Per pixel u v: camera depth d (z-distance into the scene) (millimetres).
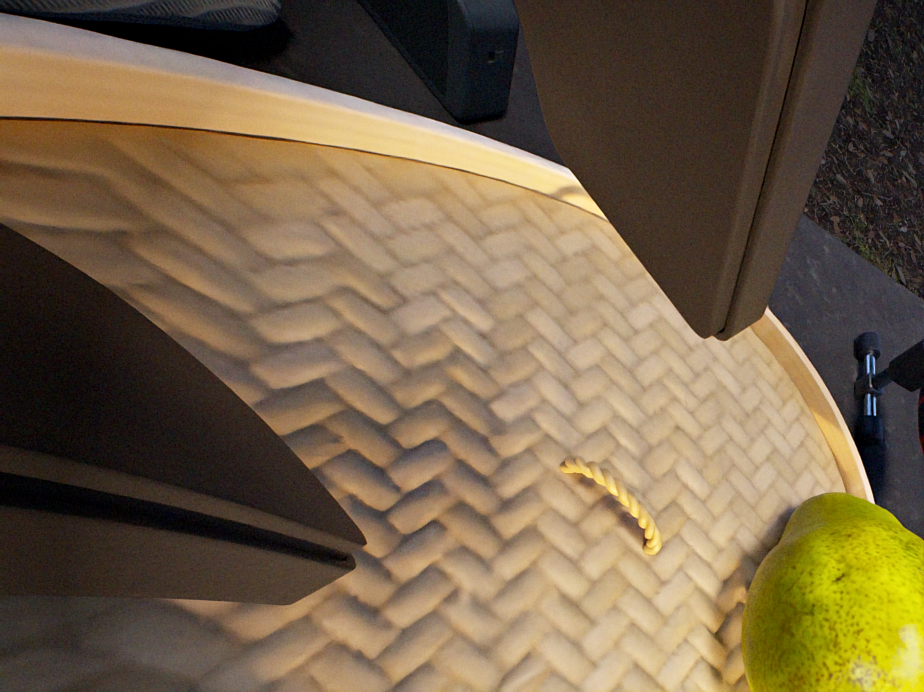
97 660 105
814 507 173
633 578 152
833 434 223
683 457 174
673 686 152
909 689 124
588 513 150
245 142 140
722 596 168
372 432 128
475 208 164
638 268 191
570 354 162
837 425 220
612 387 167
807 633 131
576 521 148
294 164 143
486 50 262
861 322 433
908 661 124
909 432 430
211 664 108
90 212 124
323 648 115
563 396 156
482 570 132
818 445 221
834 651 127
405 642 121
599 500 153
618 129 55
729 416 192
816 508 172
